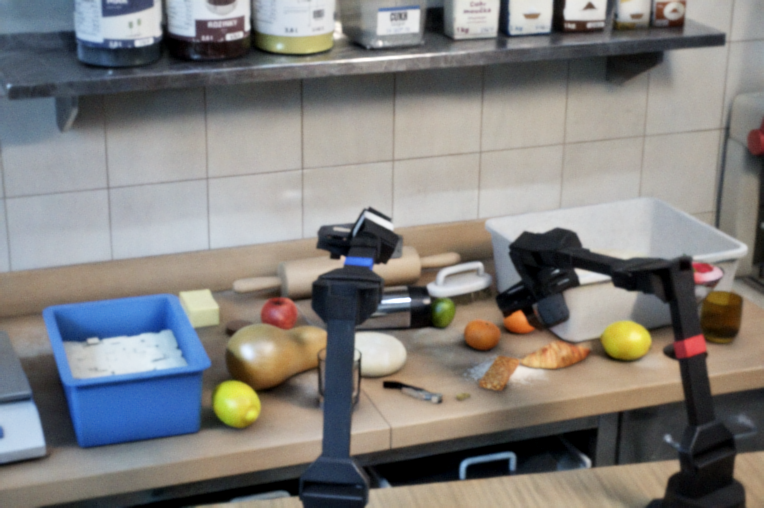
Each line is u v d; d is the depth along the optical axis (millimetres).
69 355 2595
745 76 3417
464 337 2854
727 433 2337
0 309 2945
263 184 3088
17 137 2874
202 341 2866
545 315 2567
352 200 3173
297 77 2745
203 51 2728
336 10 3013
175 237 3060
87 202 2968
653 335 2926
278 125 3055
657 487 2511
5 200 2909
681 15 3081
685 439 2310
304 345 2693
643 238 3259
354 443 2537
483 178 3267
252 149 3053
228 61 2745
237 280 3017
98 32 2655
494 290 3130
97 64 2683
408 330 2930
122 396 2440
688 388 2307
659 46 2994
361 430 2537
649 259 2389
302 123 3073
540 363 2763
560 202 3360
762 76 3434
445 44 2901
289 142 3076
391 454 2605
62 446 2467
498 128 3237
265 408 2607
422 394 2642
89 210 2975
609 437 2760
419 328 2940
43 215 2945
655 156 3406
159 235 3046
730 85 3411
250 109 3022
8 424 2416
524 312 2662
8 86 2565
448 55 2837
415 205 3231
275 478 2539
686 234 3137
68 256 2993
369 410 2607
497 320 2983
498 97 3211
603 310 2873
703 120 3418
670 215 3185
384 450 2597
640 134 3371
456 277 3074
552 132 3288
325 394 2185
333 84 3066
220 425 2545
